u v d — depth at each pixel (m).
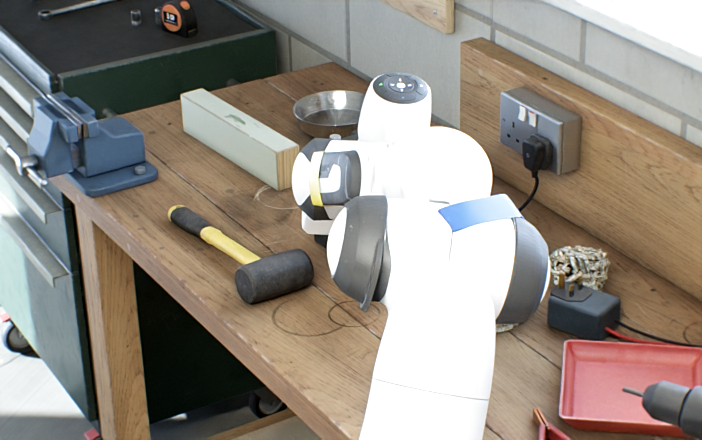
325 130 2.705
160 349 3.295
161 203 2.547
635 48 2.288
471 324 1.461
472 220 1.556
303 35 3.150
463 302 1.461
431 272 1.510
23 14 3.279
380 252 1.518
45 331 3.437
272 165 2.562
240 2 3.357
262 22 3.167
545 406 2.019
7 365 3.812
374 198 1.562
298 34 3.169
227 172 2.641
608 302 2.148
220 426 3.566
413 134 1.672
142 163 2.646
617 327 2.180
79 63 3.033
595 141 2.345
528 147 2.371
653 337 2.137
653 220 2.277
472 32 2.637
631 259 2.347
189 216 2.444
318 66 3.038
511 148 2.462
